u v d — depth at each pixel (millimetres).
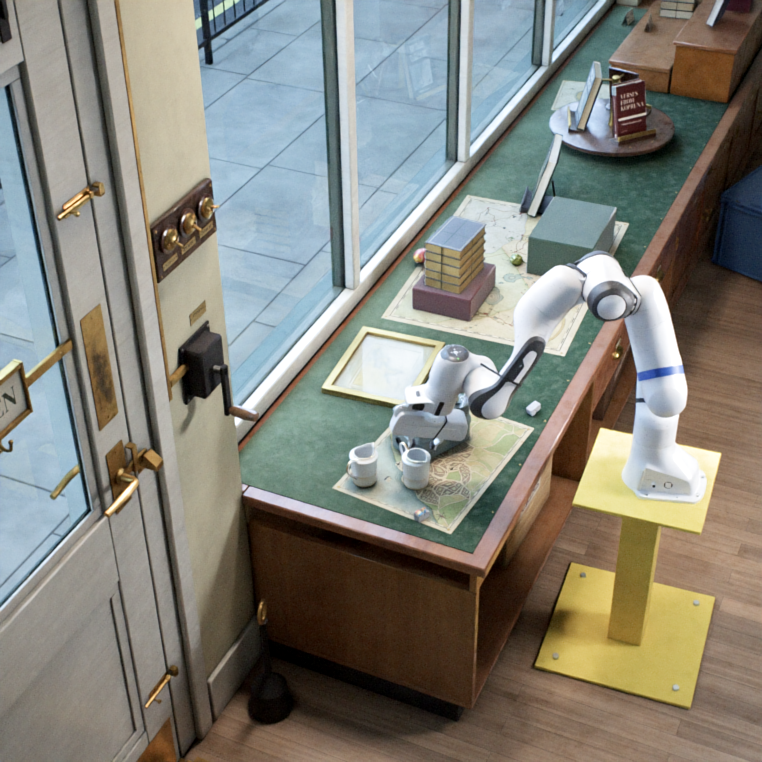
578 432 4236
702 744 3612
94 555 2914
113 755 3254
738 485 4465
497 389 3239
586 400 4152
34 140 2393
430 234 4605
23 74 2317
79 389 2723
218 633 3608
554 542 4132
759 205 5355
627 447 3682
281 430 3737
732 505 4385
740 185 5493
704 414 4779
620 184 4879
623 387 4765
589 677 3788
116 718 3222
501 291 4304
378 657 3672
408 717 3698
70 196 2514
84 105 2486
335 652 3743
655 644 3885
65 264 2551
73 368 2684
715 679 3793
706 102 5434
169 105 2746
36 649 2789
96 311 2685
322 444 3684
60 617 2846
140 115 2656
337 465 3610
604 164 5008
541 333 3210
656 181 4894
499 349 4041
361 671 3742
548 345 4054
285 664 3858
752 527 4299
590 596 4044
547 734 3645
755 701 3728
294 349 3951
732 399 4848
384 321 4173
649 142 4986
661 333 3242
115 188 2646
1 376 2459
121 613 3103
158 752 3450
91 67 2478
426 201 4671
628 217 4682
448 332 4119
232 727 3678
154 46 2644
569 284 3164
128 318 2807
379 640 3629
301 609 3700
